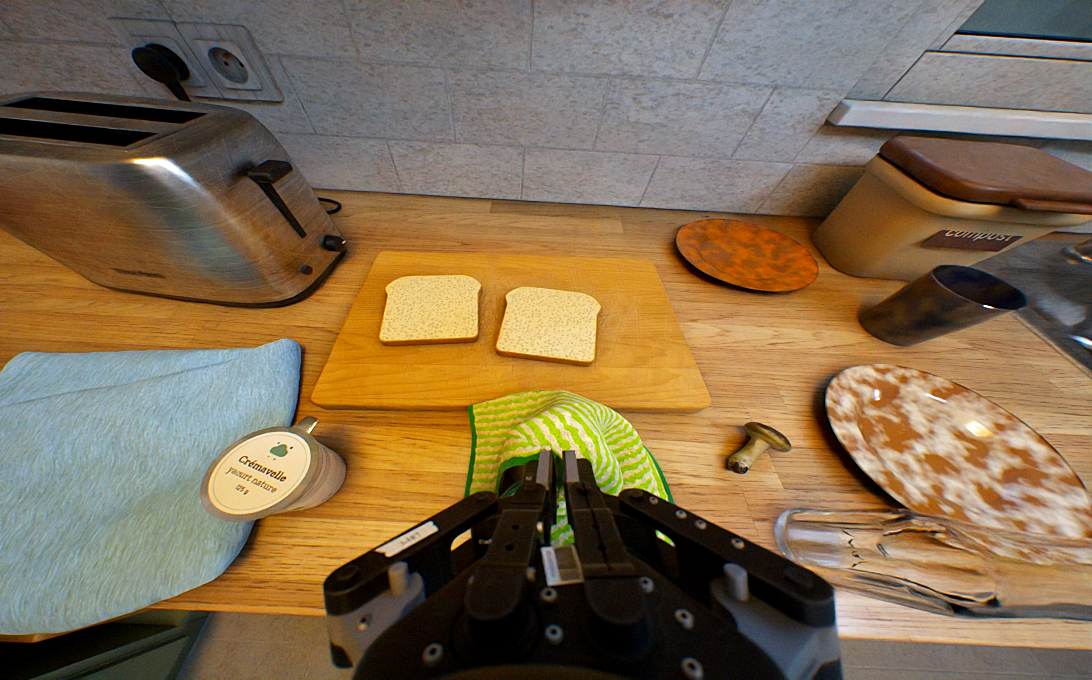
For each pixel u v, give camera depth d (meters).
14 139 0.238
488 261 0.418
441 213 0.525
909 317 0.413
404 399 0.287
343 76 0.407
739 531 0.250
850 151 0.462
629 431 0.248
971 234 0.373
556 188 0.535
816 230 0.510
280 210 0.324
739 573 0.080
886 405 0.321
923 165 0.357
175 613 0.705
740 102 0.414
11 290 0.378
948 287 0.456
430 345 0.327
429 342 0.322
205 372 0.301
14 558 0.214
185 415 0.274
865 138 0.446
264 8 0.354
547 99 0.420
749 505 0.262
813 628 0.071
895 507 0.266
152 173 0.236
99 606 0.196
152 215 0.257
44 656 0.540
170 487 0.245
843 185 0.509
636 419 0.306
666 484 0.267
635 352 0.332
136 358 0.314
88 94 0.309
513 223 0.515
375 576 0.088
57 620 0.196
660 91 0.407
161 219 0.260
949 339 0.391
